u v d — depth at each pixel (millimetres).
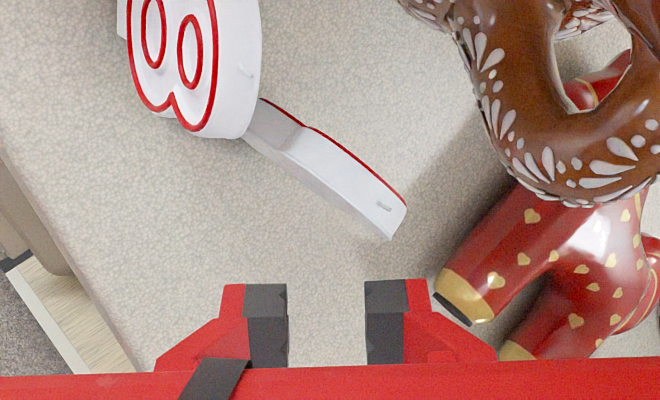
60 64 306
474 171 420
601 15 303
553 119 262
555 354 443
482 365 188
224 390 178
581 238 408
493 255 403
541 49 282
